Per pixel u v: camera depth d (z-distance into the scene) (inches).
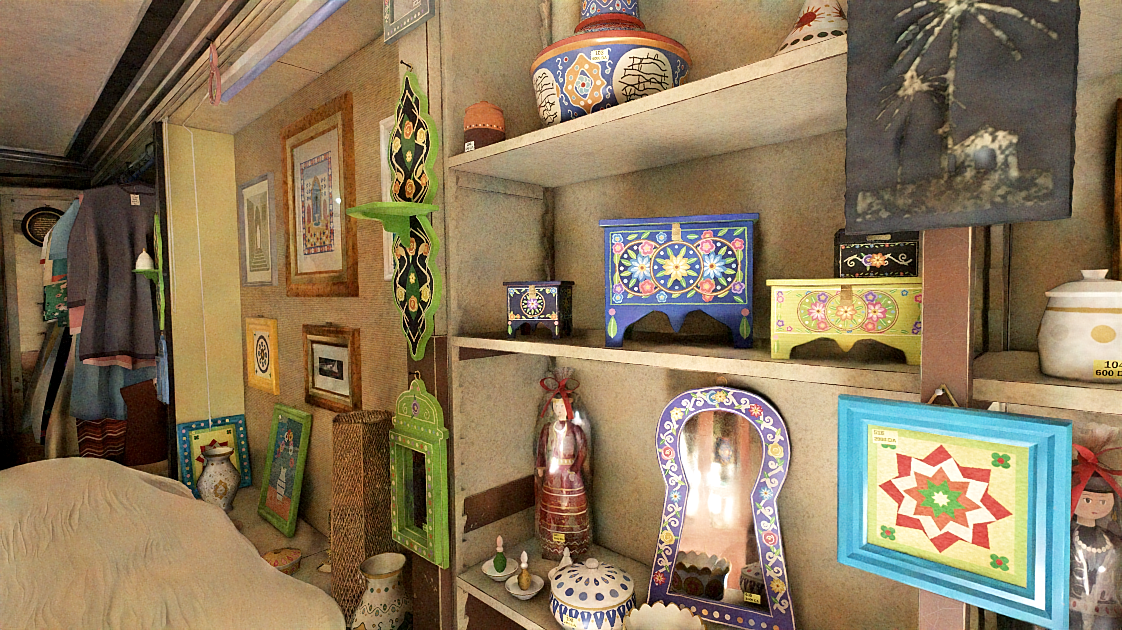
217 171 106.53
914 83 18.11
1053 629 16.28
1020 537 16.99
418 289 39.70
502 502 44.23
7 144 144.96
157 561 18.46
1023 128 16.39
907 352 21.96
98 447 113.02
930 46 17.84
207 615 17.68
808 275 32.88
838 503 20.26
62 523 18.27
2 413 150.73
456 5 40.25
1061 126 15.83
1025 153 16.38
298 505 92.62
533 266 46.42
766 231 34.54
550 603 34.08
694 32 37.47
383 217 38.65
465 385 41.51
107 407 112.29
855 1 19.35
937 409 18.02
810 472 33.28
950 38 17.49
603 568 35.06
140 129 105.91
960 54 17.33
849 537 20.09
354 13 61.94
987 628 26.59
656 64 31.40
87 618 16.28
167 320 100.89
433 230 38.81
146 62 92.95
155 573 18.05
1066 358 17.96
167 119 97.06
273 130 93.53
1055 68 15.87
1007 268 25.95
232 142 108.30
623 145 33.85
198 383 104.94
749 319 28.59
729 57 35.79
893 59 18.61
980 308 26.23
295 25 59.33
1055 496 16.09
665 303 29.56
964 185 17.34
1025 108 16.35
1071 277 24.97
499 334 40.30
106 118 122.42
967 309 17.85
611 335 30.33
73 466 20.20
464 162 38.07
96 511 19.10
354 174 73.57
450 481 40.78
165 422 105.65
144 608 17.06
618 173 41.91
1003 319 26.12
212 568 18.95
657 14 39.44
